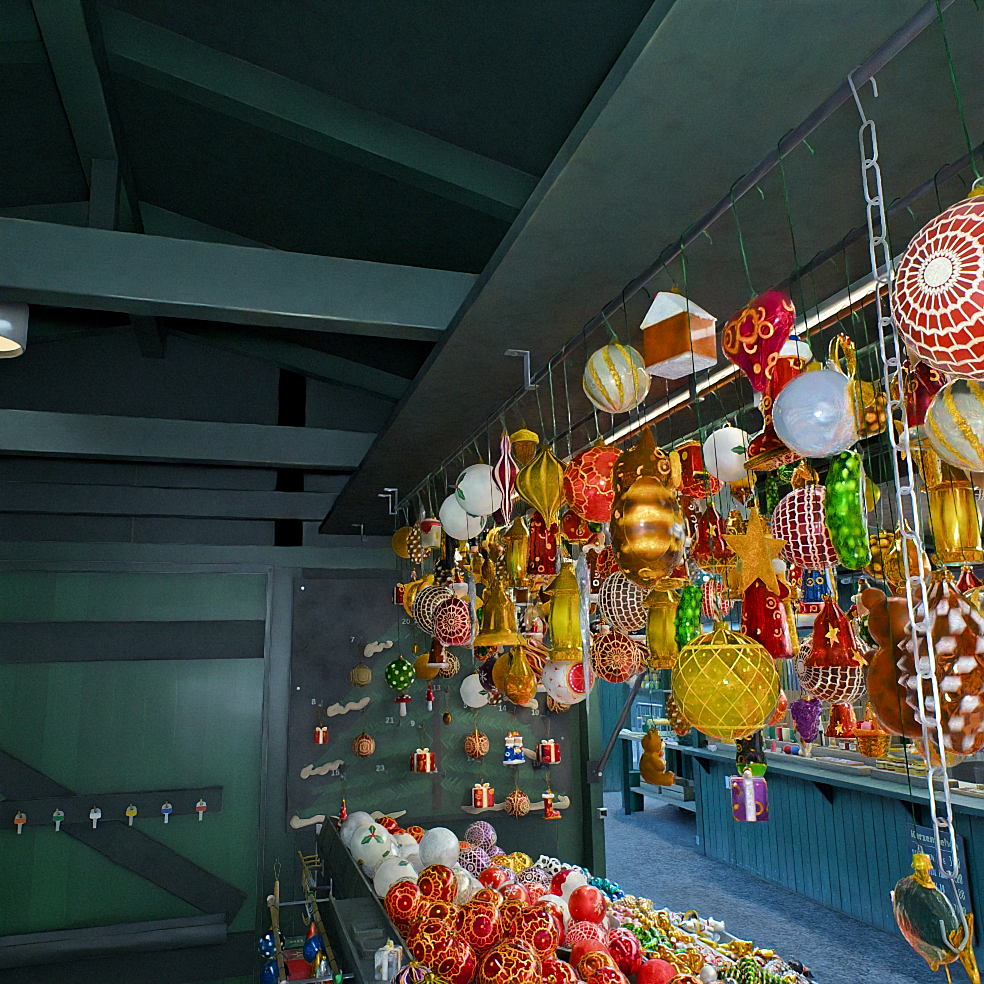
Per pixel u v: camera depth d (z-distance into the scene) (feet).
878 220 1.946
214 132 4.813
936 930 1.661
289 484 7.588
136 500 6.756
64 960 6.207
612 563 3.823
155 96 4.616
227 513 6.942
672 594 2.832
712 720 1.714
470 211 5.005
